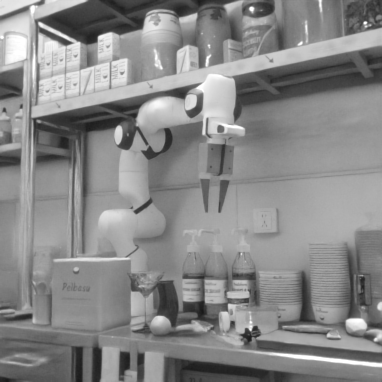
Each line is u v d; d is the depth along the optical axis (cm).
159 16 170.7
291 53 138.0
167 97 160.8
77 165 213.1
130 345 130.8
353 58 139.6
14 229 236.6
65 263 151.1
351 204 156.2
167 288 151.4
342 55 143.4
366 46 127.5
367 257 141.4
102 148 213.4
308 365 106.5
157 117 160.6
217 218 180.4
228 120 134.7
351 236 155.2
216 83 134.2
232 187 178.5
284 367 109.2
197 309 169.2
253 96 176.4
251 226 173.1
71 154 216.3
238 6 185.3
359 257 144.0
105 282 145.1
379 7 131.9
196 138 189.2
